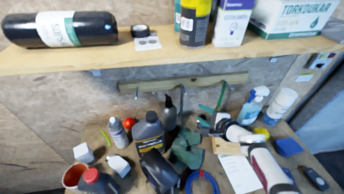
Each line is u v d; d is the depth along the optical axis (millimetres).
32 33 310
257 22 401
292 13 345
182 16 317
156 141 544
